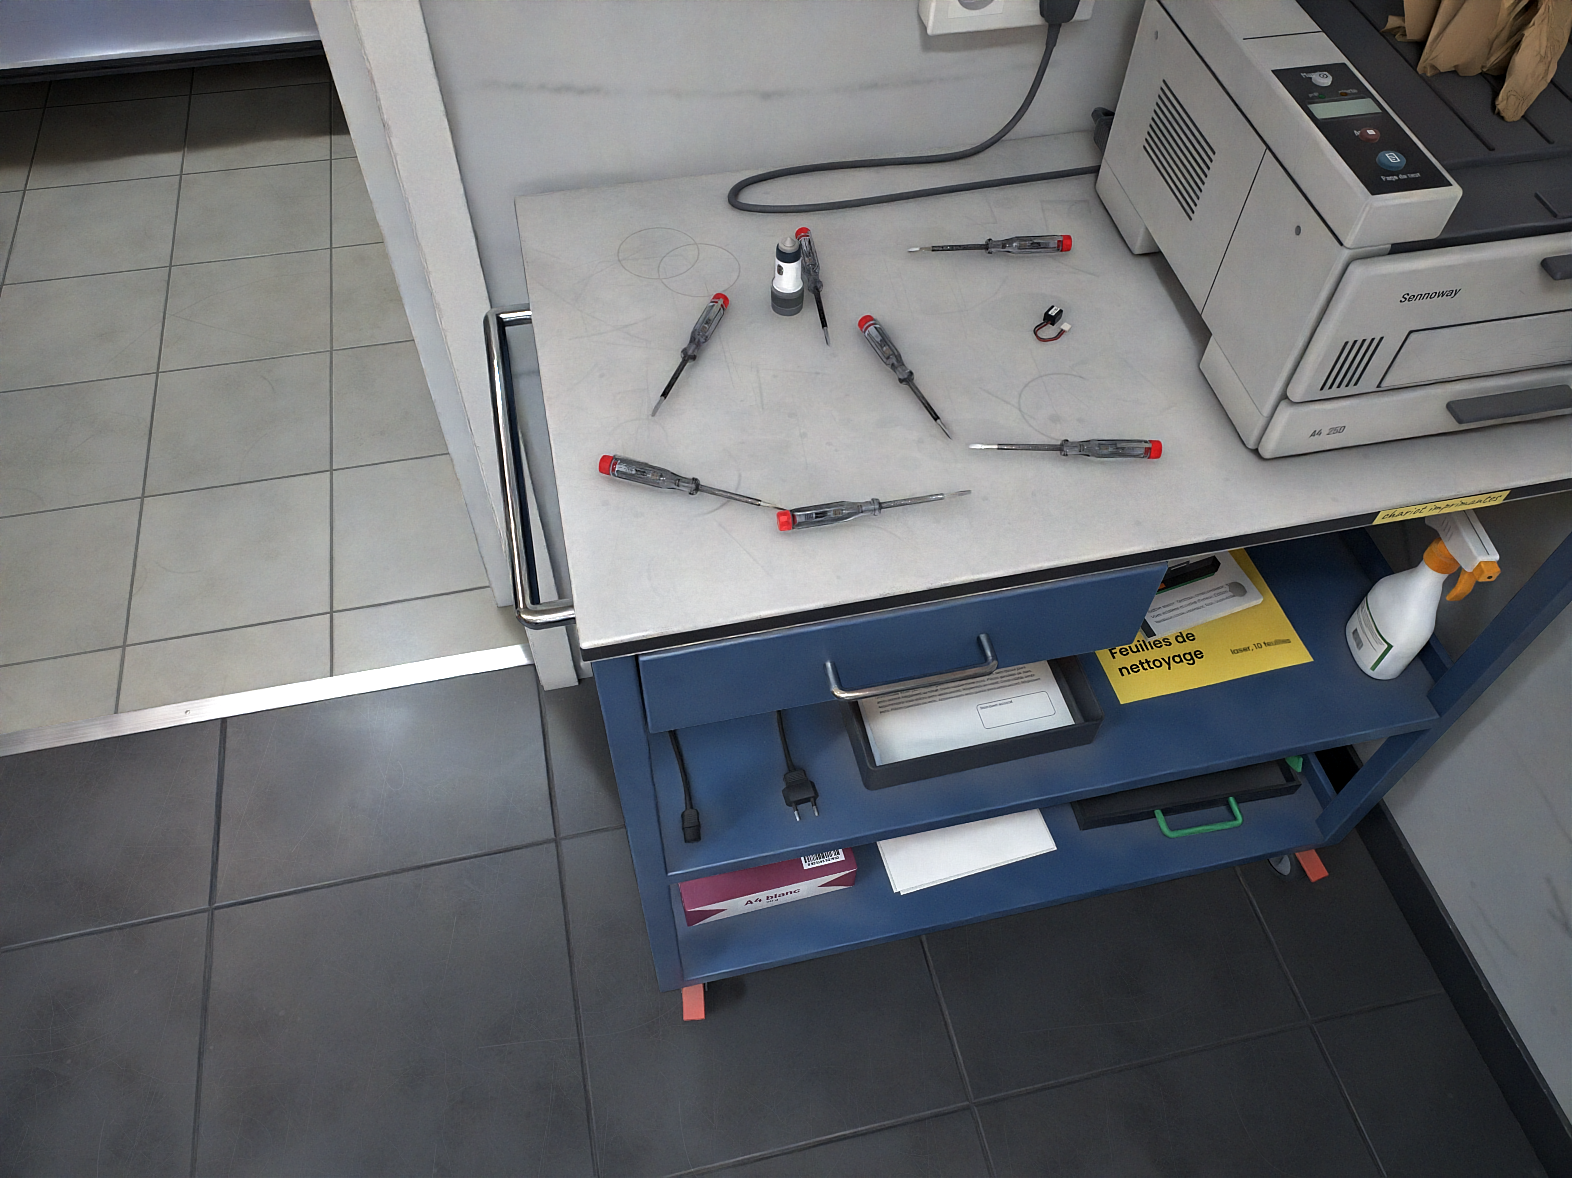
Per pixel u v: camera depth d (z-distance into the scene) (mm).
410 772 1675
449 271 1140
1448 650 1430
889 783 1184
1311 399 841
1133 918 1577
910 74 1097
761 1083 1441
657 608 807
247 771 1670
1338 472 899
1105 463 898
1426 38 873
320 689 1749
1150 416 929
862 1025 1485
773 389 936
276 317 2226
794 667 868
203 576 1867
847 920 1436
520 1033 1468
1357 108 785
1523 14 828
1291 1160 1407
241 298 2255
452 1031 1468
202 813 1630
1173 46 920
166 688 1746
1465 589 1140
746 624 811
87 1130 1392
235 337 2191
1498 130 821
